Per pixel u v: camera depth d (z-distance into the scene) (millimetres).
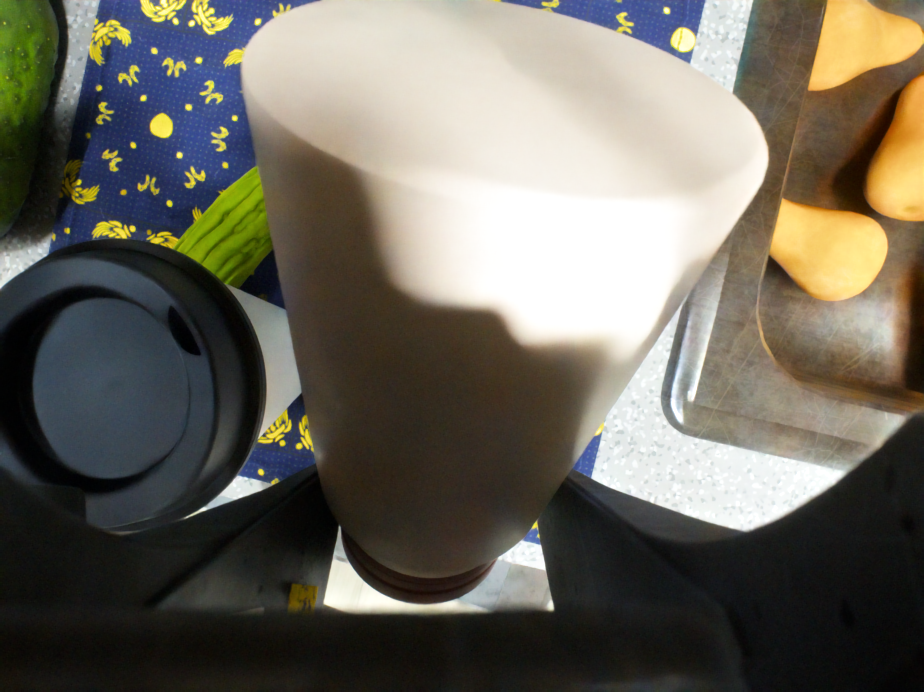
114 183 325
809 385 355
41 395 185
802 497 330
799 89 316
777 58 316
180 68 321
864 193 468
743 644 53
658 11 317
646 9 317
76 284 174
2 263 329
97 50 321
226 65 321
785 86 316
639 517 86
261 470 332
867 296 492
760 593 51
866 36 421
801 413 325
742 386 325
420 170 51
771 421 325
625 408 328
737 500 330
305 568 109
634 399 328
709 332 323
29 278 175
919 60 482
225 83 321
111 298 184
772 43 314
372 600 1268
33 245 328
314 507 114
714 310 322
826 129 486
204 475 181
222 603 71
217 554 70
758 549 51
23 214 327
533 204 50
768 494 330
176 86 322
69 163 325
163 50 321
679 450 329
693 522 83
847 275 430
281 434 330
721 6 317
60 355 185
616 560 85
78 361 185
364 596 1268
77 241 327
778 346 495
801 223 445
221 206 289
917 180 428
